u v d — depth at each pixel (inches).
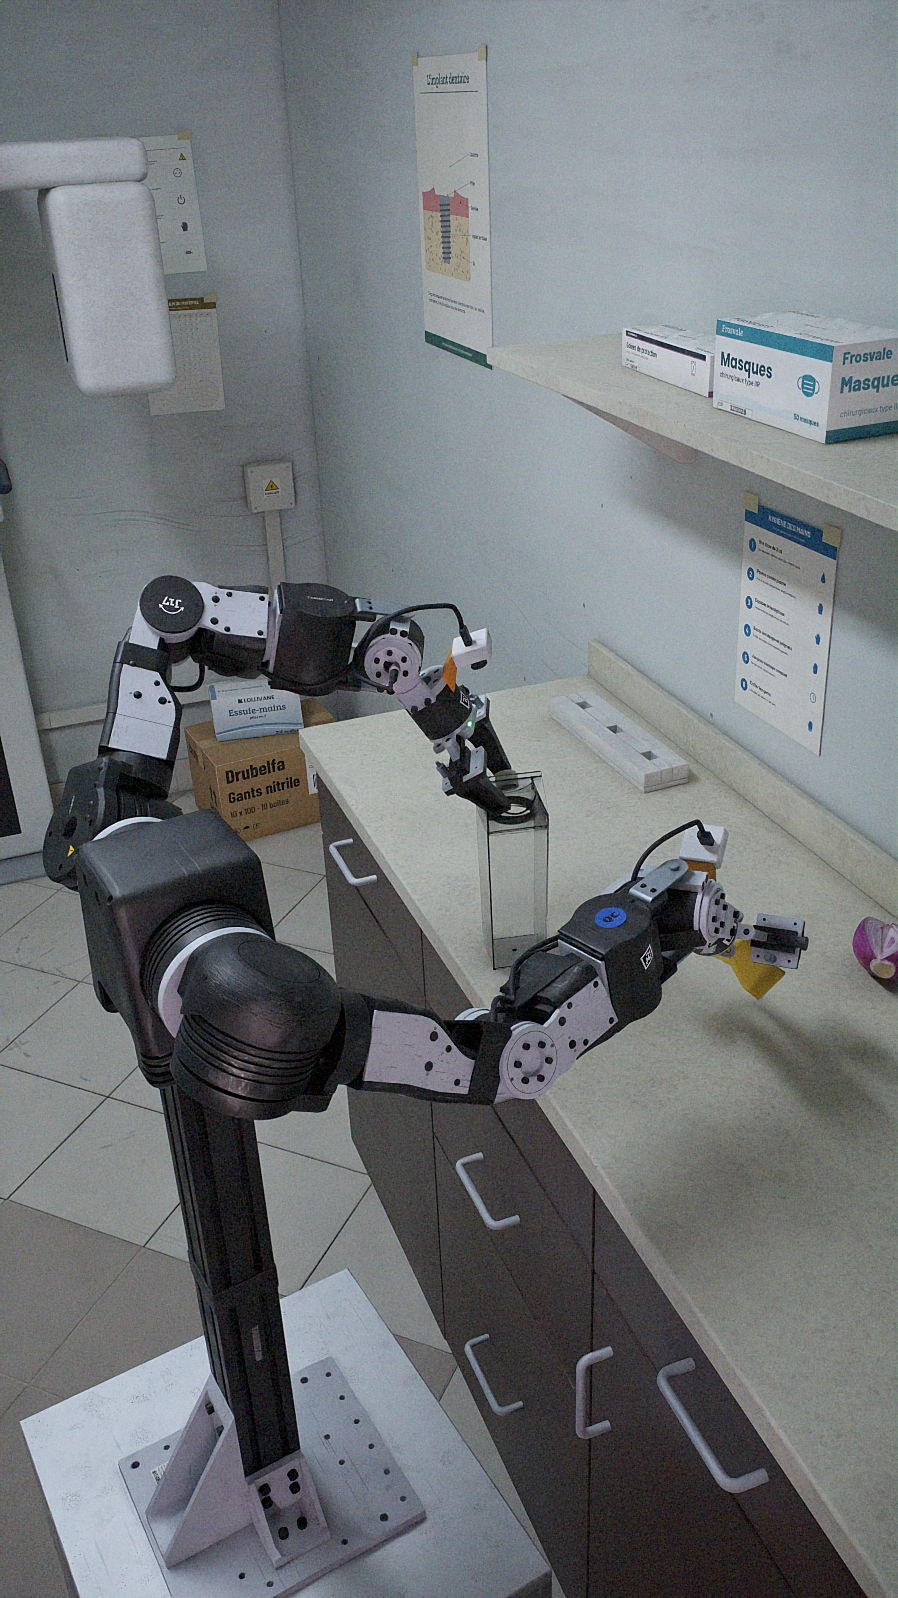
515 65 78.43
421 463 108.47
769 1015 53.36
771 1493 40.11
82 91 117.41
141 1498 53.74
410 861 65.06
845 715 60.70
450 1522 52.76
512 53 78.48
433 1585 50.56
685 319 66.62
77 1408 58.01
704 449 51.05
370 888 73.28
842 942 57.63
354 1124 92.15
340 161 112.25
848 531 57.76
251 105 122.71
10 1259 90.09
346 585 138.32
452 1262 73.00
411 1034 38.01
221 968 34.94
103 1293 87.23
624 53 66.93
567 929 42.98
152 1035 38.97
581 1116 48.57
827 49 52.79
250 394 133.98
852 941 57.67
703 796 69.78
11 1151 99.39
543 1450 63.28
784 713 65.24
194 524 137.64
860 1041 51.72
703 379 56.15
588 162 72.61
